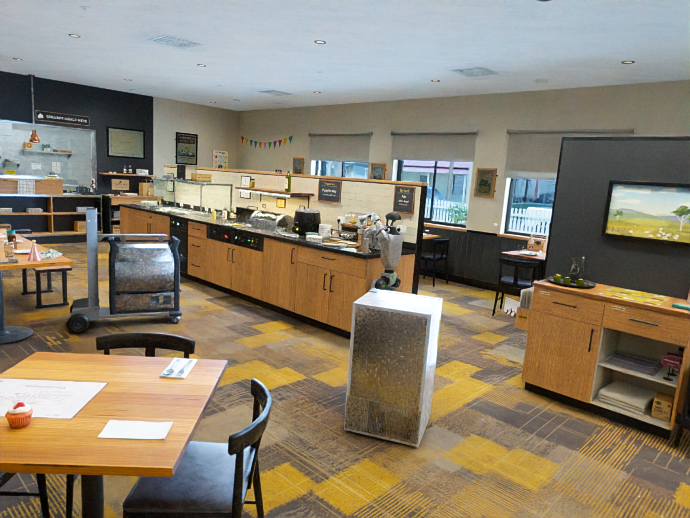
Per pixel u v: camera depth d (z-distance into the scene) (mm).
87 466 1420
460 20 4259
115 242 4925
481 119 7652
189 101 10826
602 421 3545
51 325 4769
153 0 4285
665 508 2599
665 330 3240
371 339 2994
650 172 3649
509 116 7340
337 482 2629
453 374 4230
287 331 5074
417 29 4593
